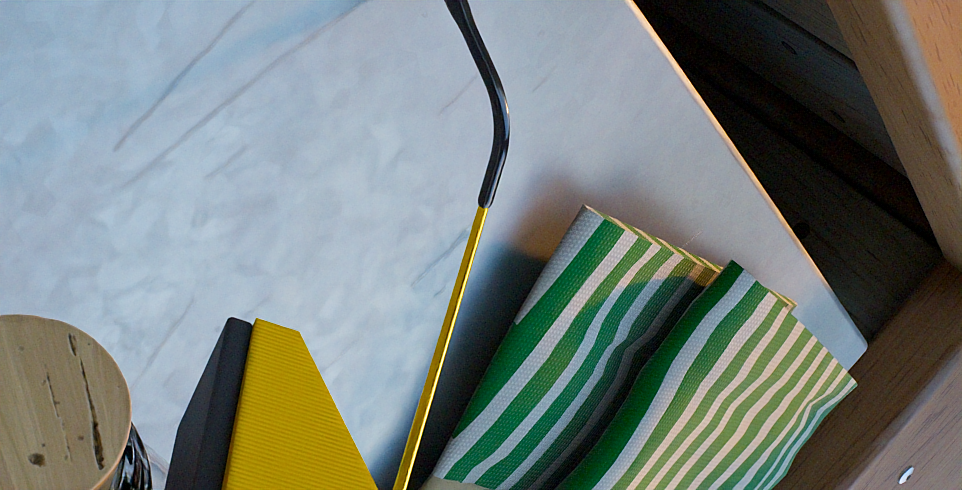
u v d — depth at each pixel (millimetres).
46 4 227
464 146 314
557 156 337
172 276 281
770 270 438
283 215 291
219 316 296
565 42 315
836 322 491
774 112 622
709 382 379
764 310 375
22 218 249
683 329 369
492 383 354
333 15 268
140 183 262
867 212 596
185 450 108
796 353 400
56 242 257
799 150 621
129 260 271
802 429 441
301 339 109
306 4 262
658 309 374
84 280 267
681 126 362
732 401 397
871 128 555
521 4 299
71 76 238
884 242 587
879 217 592
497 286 352
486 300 352
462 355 360
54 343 98
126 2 237
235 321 108
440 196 319
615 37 325
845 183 605
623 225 349
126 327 281
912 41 372
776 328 385
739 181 395
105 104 246
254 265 294
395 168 304
